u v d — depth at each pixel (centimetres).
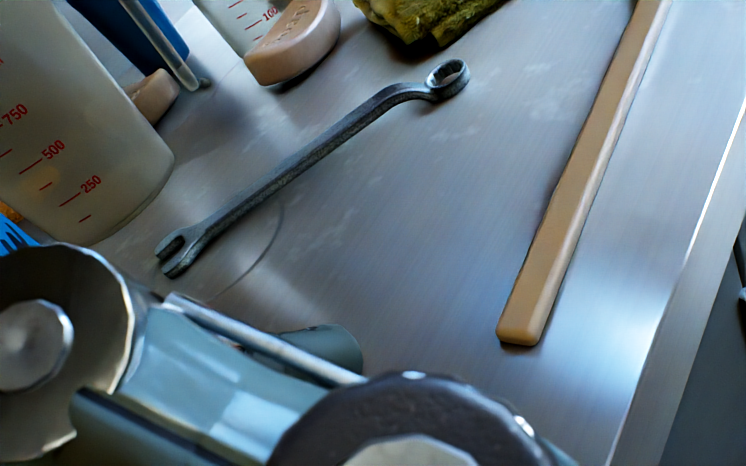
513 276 23.8
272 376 5.4
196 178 43.3
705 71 26.2
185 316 6.2
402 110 36.0
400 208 30.0
